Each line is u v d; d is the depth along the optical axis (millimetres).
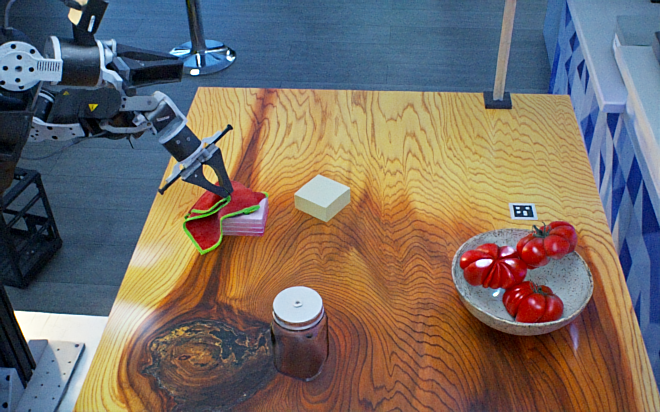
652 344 1543
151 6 3953
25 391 1538
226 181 1439
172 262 1408
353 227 1473
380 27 3736
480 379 1197
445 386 1188
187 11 3360
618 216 1823
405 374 1207
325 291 1346
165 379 1207
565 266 1303
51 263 2517
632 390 1177
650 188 1601
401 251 1420
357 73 3408
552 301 1209
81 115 1347
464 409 1156
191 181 1409
